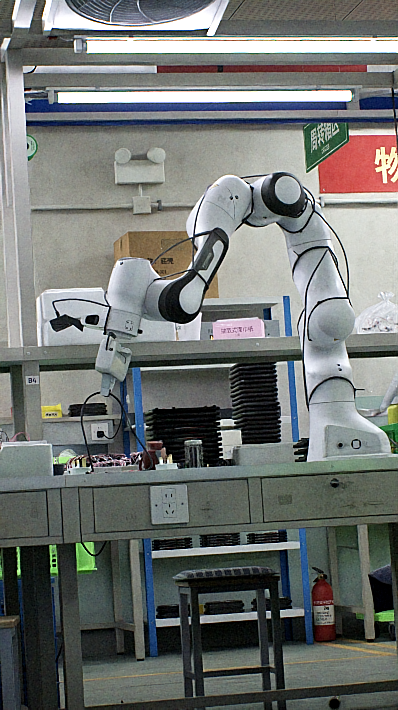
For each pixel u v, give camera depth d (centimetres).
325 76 520.9
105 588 913.4
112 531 392.9
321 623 905.8
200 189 947.8
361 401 937.1
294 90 520.9
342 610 919.1
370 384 957.1
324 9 882.4
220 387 938.4
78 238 930.1
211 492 398.8
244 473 400.5
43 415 893.9
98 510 392.7
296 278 422.4
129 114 563.9
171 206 940.3
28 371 452.7
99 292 457.2
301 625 934.1
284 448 482.5
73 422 895.6
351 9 884.7
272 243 953.4
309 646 877.9
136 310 399.0
